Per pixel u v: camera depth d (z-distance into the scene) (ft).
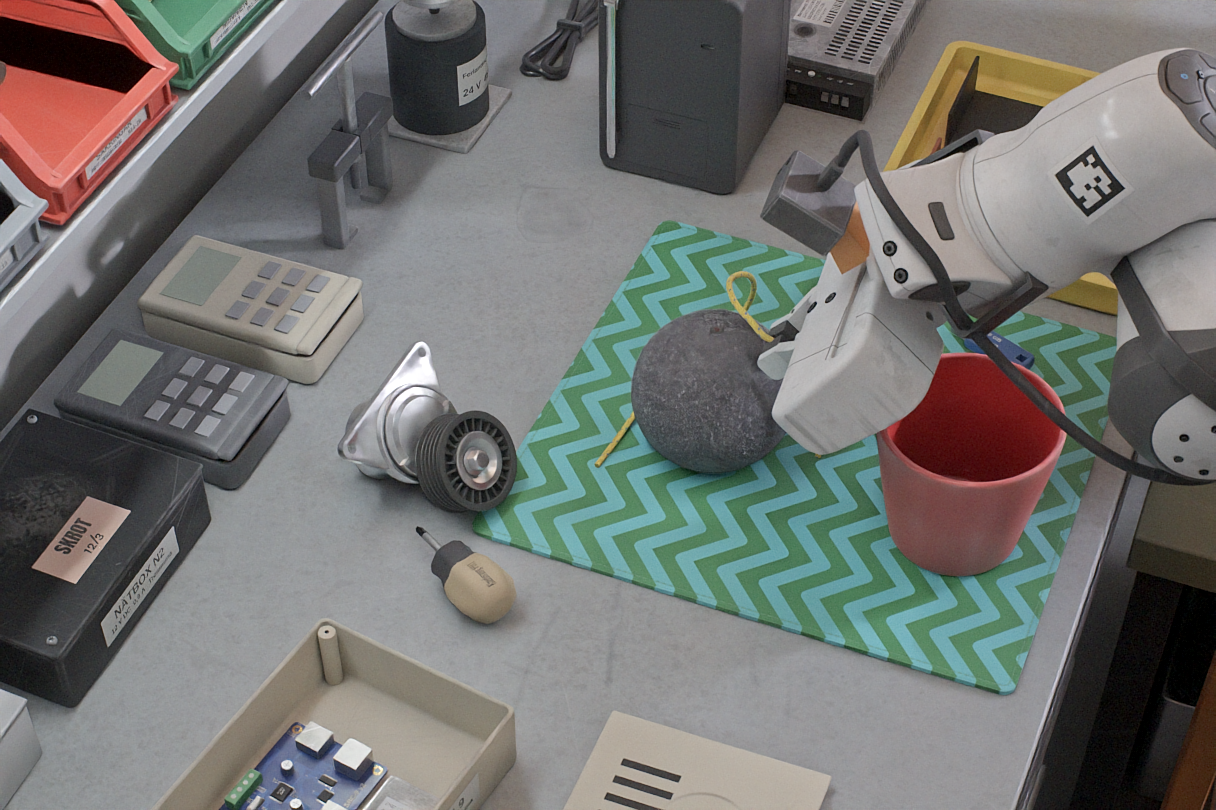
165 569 3.898
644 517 4.028
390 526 4.030
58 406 4.137
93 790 3.575
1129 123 3.215
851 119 4.966
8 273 3.262
